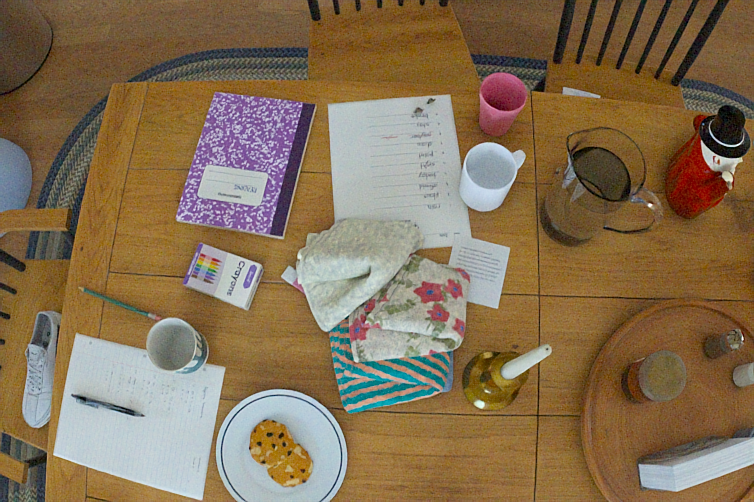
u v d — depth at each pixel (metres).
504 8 2.035
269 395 0.888
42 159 1.880
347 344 0.885
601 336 0.925
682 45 1.998
